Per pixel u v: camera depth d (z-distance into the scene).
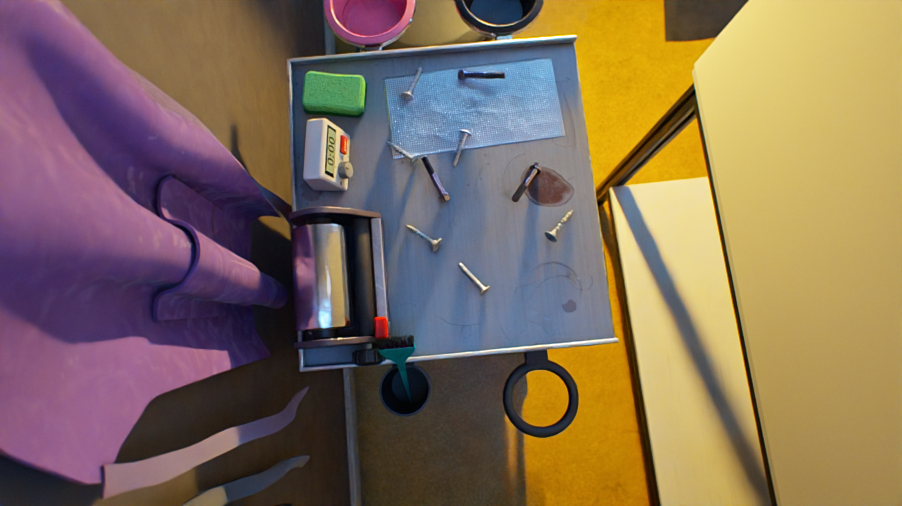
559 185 0.765
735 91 0.776
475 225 0.755
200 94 0.710
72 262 0.373
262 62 0.993
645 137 1.158
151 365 0.480
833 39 0.584
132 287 0.479
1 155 0.315
